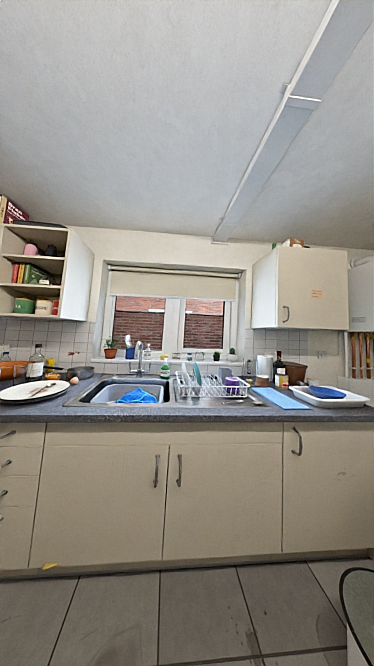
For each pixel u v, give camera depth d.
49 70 0.519
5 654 0.499
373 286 1.177
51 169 0.844
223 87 0.541
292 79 0.513
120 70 0.514
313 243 1.419
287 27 0.432
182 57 0.485
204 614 0.583
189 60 0.490
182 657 0.505
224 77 0.520
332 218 1.114
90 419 0.622
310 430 0.720
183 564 0.699
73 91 0.563
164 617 0.574
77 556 0.616
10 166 0.836
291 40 0.450
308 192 0.921
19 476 0.624
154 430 0.672
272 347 1.333
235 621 0.572
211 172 0.828
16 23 0.441
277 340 1.341
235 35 0.446
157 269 1.406
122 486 0.646
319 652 0.521
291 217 1.119
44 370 1.191
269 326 1.095
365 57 0.473
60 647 0.513
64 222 1.264
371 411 0.746
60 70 0.518
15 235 1.020
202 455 0.678
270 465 0.695
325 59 0.453
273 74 0.510
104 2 0.408
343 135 0.656
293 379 1.117
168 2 0.405
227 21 0.426
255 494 0.681
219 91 0.550
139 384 1.099
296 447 0.710
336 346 1.384
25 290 1.053
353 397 0.844
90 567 0.672
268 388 1.001
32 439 0.636
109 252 1.305
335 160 0.750
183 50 0.473
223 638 0.539
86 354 1.222
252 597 0.625
